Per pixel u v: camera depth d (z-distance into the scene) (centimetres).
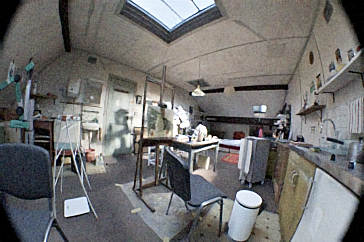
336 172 16.5
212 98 506.8
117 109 281.6
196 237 80.2
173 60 263.4
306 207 32.9
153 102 375.1
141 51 226.0
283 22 88.6
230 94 314.0
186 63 273.1
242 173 190.8
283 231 52.4
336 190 14.2
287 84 252.7
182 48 211.6
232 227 77.6
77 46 168.7
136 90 321.3
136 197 131.6
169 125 156.5
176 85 457.5
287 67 179.6
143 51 226.3
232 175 227.7
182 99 497.3
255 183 182.3
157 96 388.8
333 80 39.2
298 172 61.6
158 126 141.0
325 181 23.6
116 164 224.1
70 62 170.2
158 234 80.6
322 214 17.8
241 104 450.6
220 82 368.2
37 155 30.7
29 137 61.5
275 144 202.2
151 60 267.2
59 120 140.6
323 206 19.3
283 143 149.7
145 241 70.2
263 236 67.2
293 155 81.8
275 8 76.4
